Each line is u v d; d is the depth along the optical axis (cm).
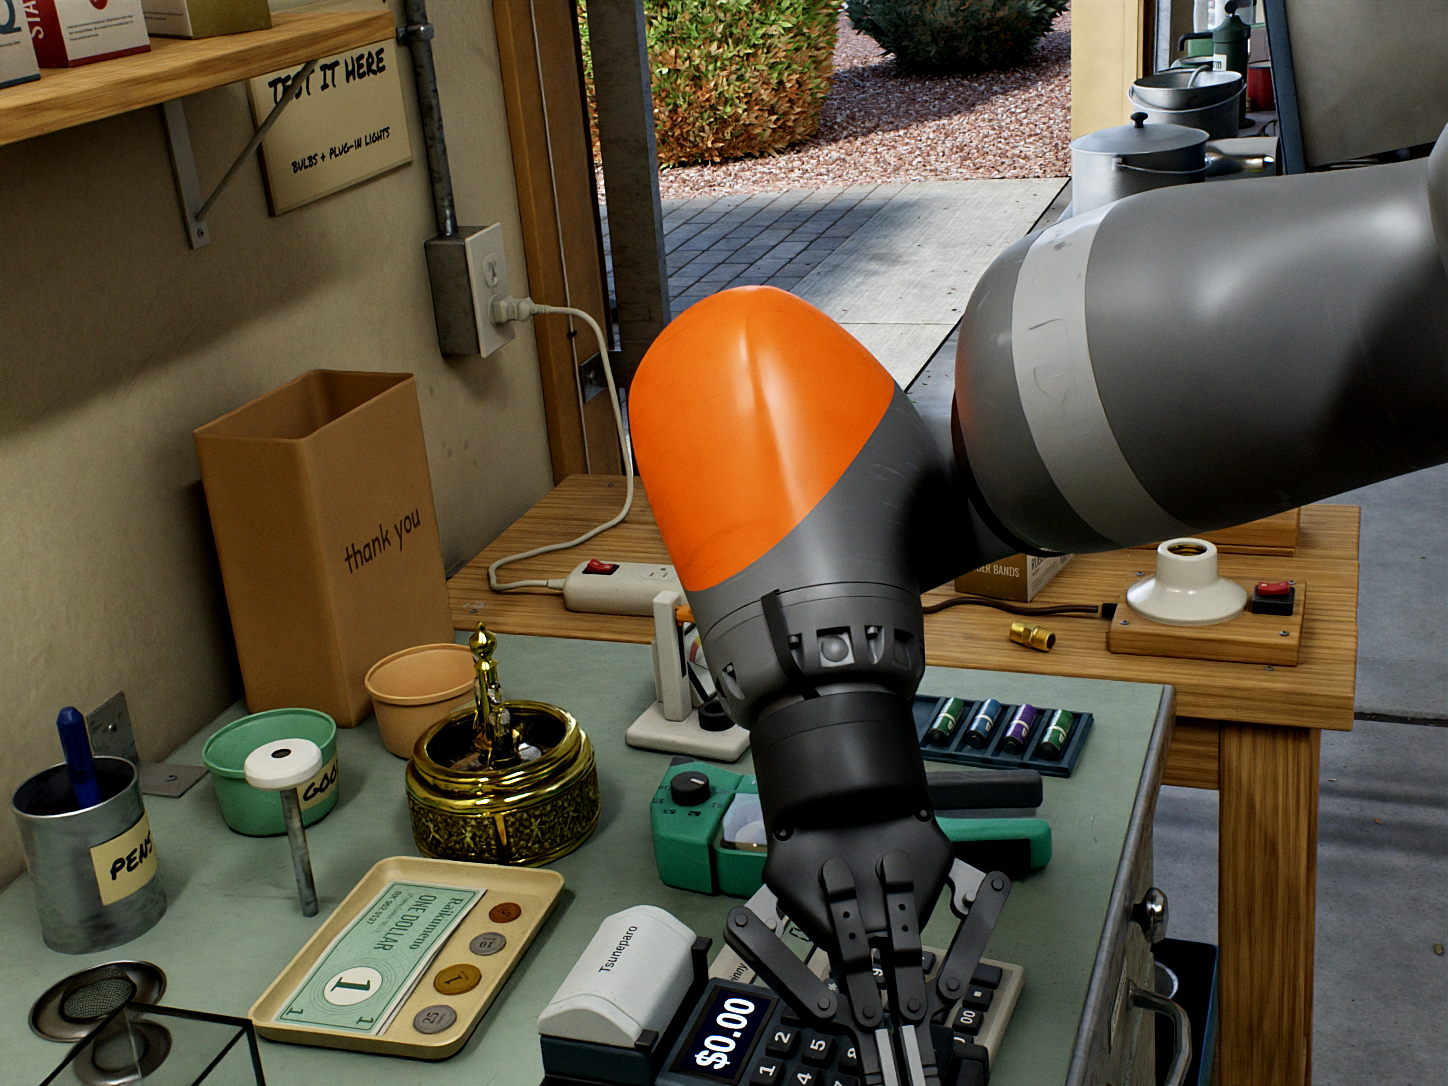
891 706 79.0
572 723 120.6
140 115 132.7
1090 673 140.3
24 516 123.4
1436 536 343.0
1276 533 156.9
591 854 118.0
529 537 176.9
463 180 178.5
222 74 113.4
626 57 192.6
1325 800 260.8
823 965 102.0
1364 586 325.3
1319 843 250.9
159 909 115.8
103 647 131.5
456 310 173.0
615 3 190.8
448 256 171.0
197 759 135.4
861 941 75.9
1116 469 68.5
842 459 80.9
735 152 760.2
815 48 766.7
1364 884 241.3
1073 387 68.0
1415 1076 207.0
